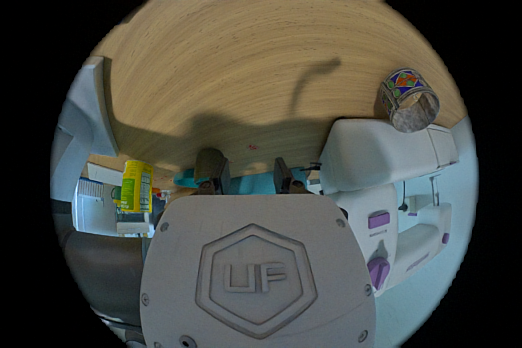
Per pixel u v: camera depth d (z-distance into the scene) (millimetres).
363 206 112
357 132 96
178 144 144
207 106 92
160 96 62
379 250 92
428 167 56
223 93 81
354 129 97
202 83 66
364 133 93
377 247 95
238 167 281
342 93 79
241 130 139
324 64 54
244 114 112
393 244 86
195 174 156
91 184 615
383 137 85
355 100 84
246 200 58
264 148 195
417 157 65
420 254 57
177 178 222
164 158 176
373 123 91
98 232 622
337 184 132
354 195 120
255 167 293
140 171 157
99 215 755
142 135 98
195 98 79
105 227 836
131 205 132
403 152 74
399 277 67
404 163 73
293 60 55
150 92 53
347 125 100
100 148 58
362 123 95
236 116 113
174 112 86
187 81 59
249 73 65
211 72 59
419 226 103
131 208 131
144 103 59
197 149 170
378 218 98
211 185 88
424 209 106
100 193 826
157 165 198
